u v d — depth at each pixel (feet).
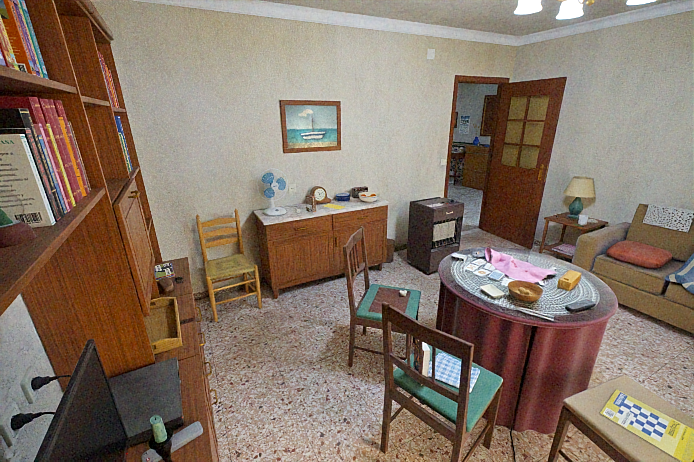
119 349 4.028
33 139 2.197
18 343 3.207
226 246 10.252
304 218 9.674
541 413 5.723
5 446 2.752
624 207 11.054
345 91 10.529
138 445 3.325
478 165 23.715
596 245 9.606
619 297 9.281
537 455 5.511
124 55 7.713
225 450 5.663
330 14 9.459
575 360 5.340
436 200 11.608
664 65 9.586
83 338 3.802
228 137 9.314
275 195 10.493
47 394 3.552
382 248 11.543
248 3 8.435
